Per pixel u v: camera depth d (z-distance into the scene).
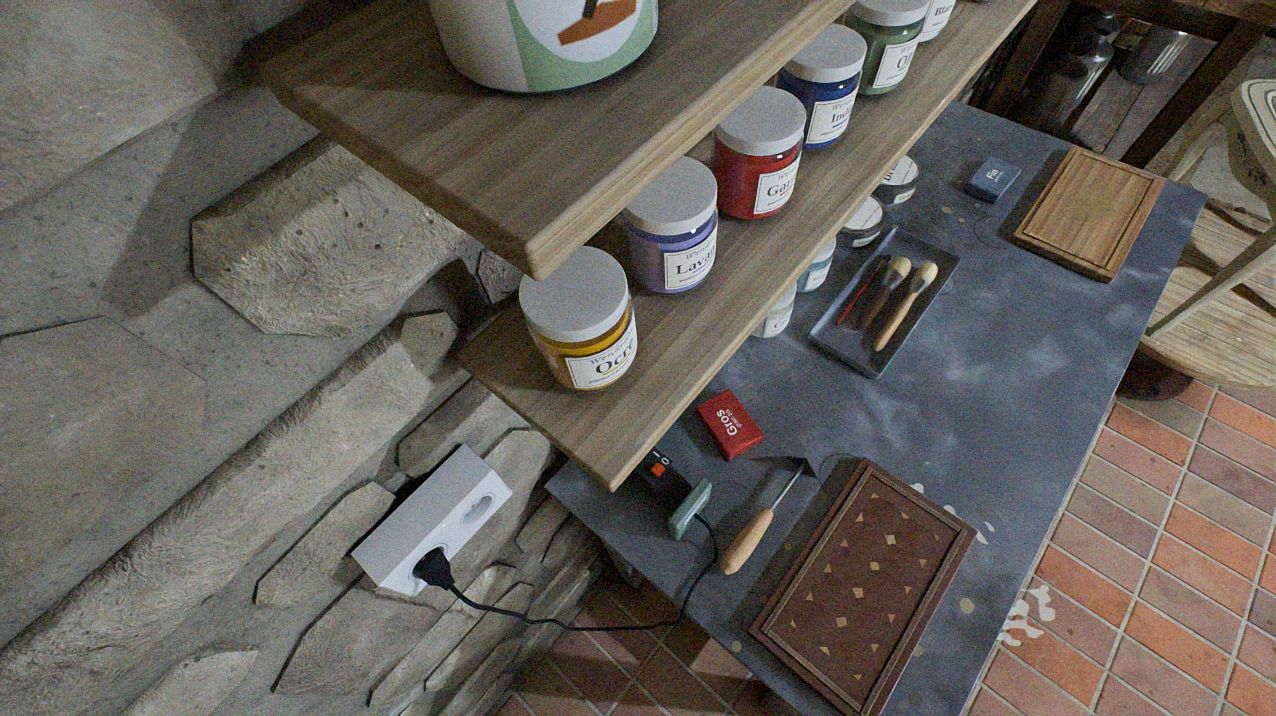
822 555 0.742
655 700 1.433
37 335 0.281
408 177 0.231
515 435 0.725
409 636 0.783
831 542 0.750
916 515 0.761
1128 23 2.177
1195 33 1.567
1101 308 0.931
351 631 0.659
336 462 0.479
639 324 0.516
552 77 0.234
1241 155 1.259
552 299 0.410
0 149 0.227
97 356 0.302
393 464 0.574
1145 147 1.809
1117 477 1.646
